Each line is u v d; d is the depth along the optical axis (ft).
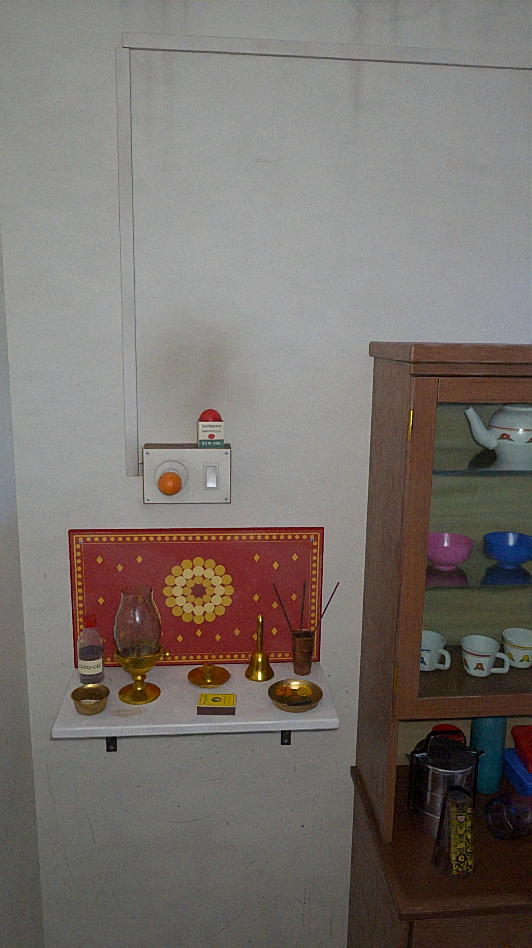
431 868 4.119
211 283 4.342
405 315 4.490
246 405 4.516
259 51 4.063
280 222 4.305
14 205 4.150
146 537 4.592
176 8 4.013
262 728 4.123
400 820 4.529
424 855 4.223
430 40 4.169
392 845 4.304
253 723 4.113
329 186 4.288
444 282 4.469
